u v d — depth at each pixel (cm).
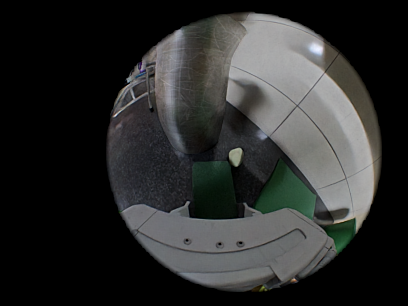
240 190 15.5
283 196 17.8
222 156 17.8
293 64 10.8
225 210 10.1
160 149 12.5
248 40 10.6
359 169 8.8
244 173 17.7
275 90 17.9
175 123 8.1
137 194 6.0
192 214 8.1
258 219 6.8
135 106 11.4
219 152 18.0
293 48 7.6
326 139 15.4
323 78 8.4
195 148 13.8
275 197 16.9
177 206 9.6
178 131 9.2
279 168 21.7
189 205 8.4
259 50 12.1
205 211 9.0
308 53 6.5
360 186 8.4
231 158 15.8
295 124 19.8
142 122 11.9
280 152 26.2
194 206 8.7
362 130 6.0
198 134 11.3
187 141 11.4
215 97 8.8
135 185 6.4
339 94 7.7
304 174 25.4
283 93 17.2
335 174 16.4
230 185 12.3
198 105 7.9
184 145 12.1
